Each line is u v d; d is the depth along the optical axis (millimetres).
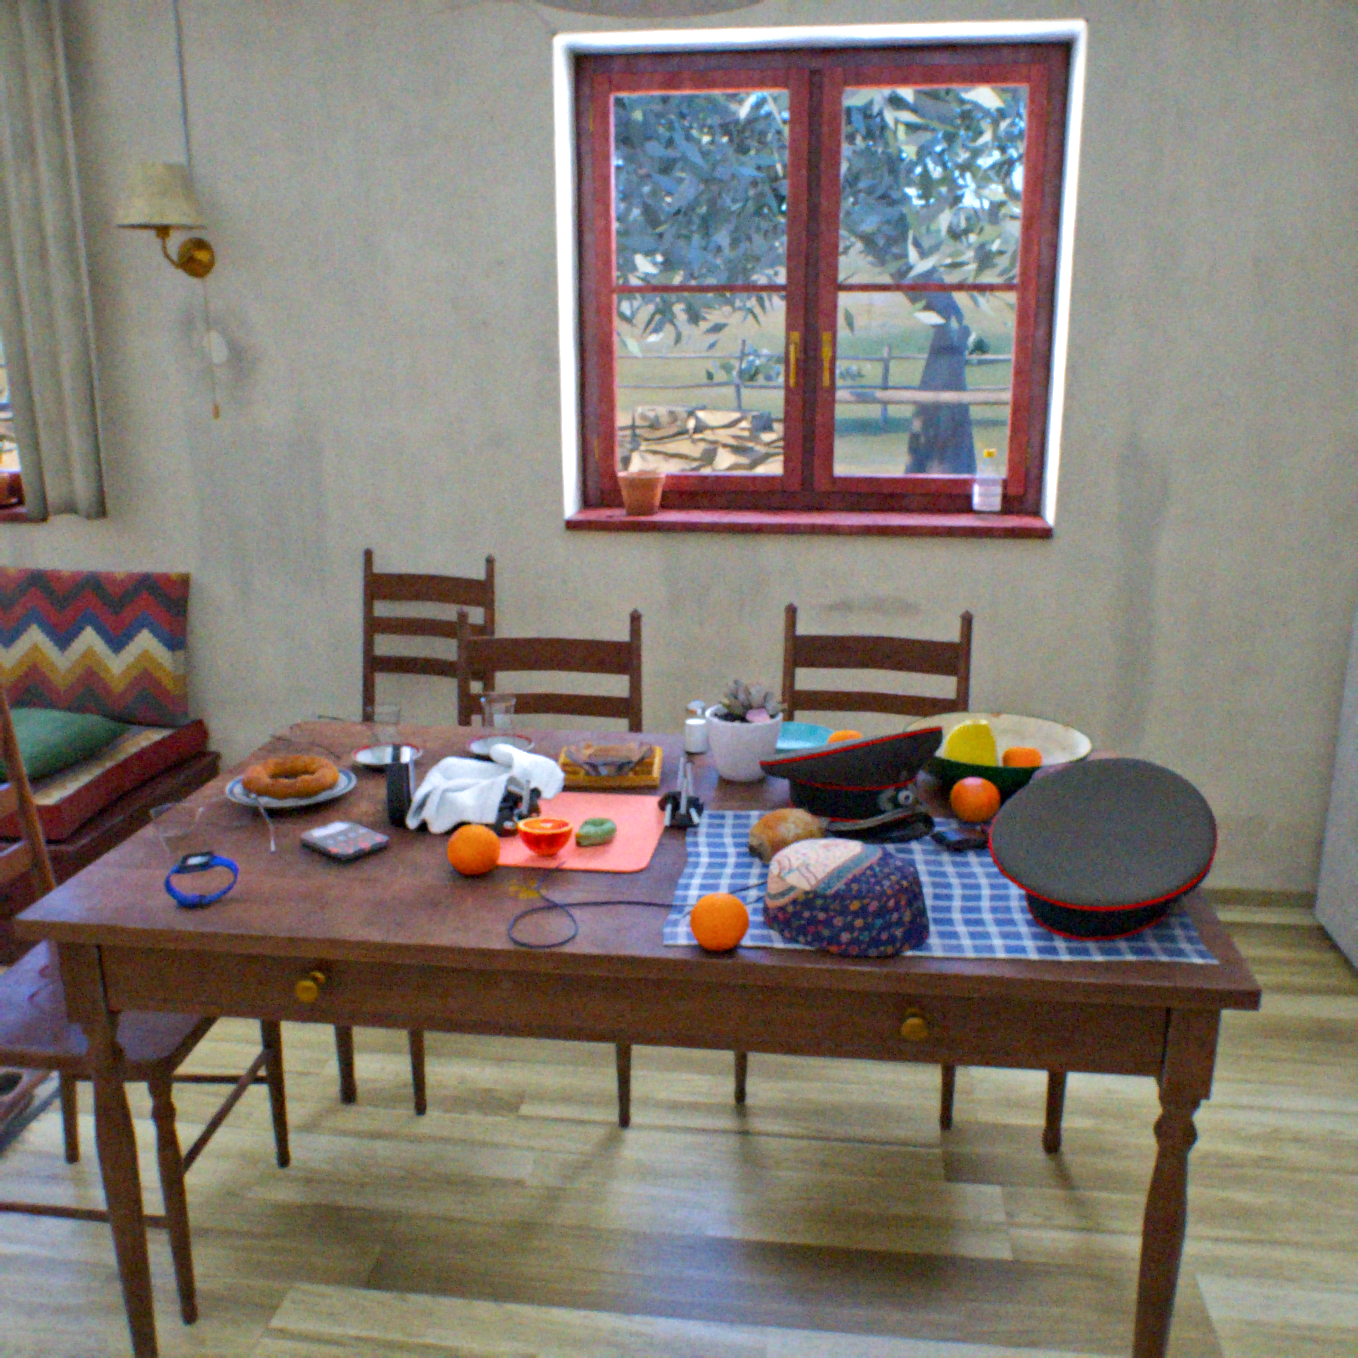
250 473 3410
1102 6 2881
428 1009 1574
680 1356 1891
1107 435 3114
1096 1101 2522
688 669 3395
